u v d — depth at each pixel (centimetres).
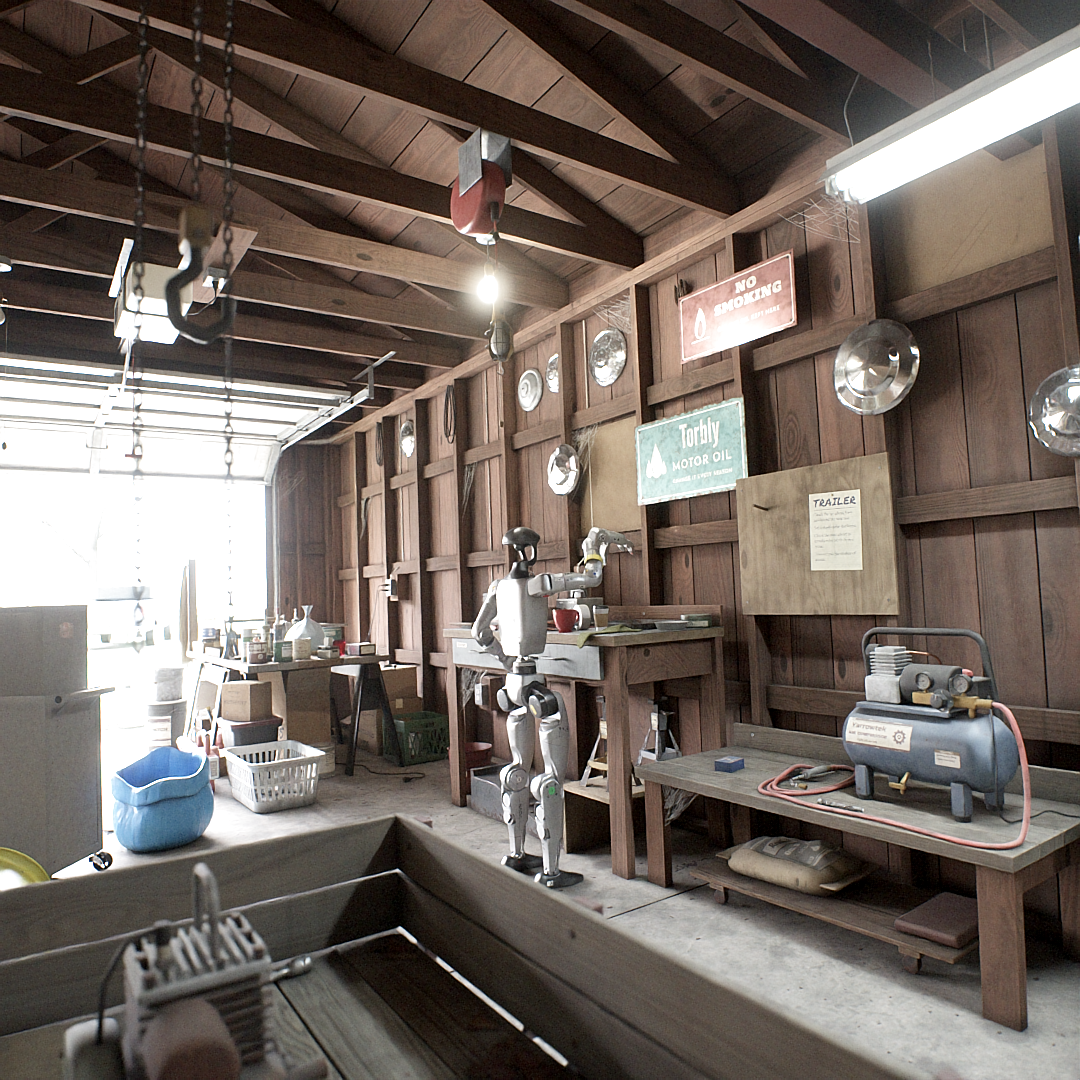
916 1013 184.9
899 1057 167.8
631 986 99.1
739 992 84.5
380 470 645.3
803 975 206.7
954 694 205.4
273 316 551.0
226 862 141.1
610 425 395.1
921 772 211.8
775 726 309.5
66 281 498.9
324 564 720.9
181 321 92.0
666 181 297.8
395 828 160.1
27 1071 105.6
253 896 143.3
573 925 109.5
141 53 98.9
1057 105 165.8
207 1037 73.1
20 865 210.8
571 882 279.1
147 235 472.6
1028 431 231.1
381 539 642.5
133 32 305.4
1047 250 222.1
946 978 200.6
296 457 704.0
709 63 224.4
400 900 158.8
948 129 172.1
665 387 356.4
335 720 570.8
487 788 371.0
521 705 289.6
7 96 227.1
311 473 720.3
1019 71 157.4
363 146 357.8
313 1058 114.3
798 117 250.4
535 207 370.3
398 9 281.3
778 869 243.3
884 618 270.6
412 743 492.0
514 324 469.0
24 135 388.1
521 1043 116.7
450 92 244.9
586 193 352.4
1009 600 235.5
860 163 195.0
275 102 337.2
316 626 514.1
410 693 540.7
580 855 310.9
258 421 585.5
